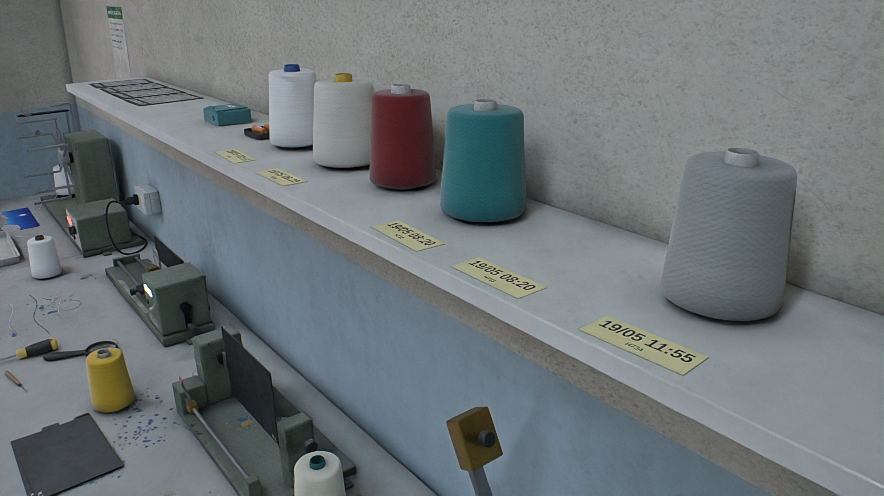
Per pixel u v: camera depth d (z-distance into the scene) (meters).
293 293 1.660
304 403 1.607
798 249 0.659
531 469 1.076
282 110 1.176
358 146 1.056
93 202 2.592
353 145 1.052
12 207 3.030
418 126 0.934
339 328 1.503
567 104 0.850
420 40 1.051
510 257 0.738
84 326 1.963
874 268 0.606
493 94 0.951
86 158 2.632
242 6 1.527
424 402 1.288
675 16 0.706
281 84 1.163
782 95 0.637
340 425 1.527
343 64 1.243
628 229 0.820
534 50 0.872
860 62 0.576
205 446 1.428
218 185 1.908
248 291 1.908
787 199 0.554
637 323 0.594
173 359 1.793
